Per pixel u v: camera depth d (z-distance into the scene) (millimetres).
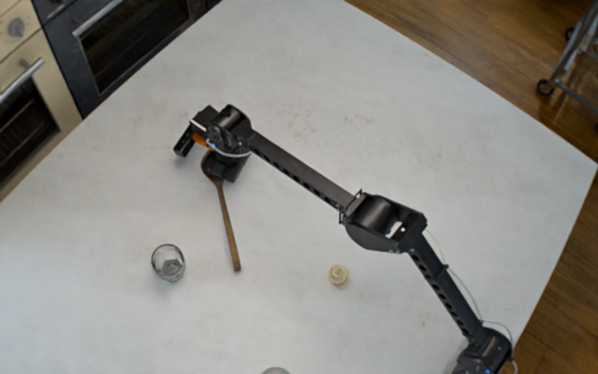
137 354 1157
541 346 2040
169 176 1373
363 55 1614
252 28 1632
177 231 1305
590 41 2340
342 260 1305
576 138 2554
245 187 1376
